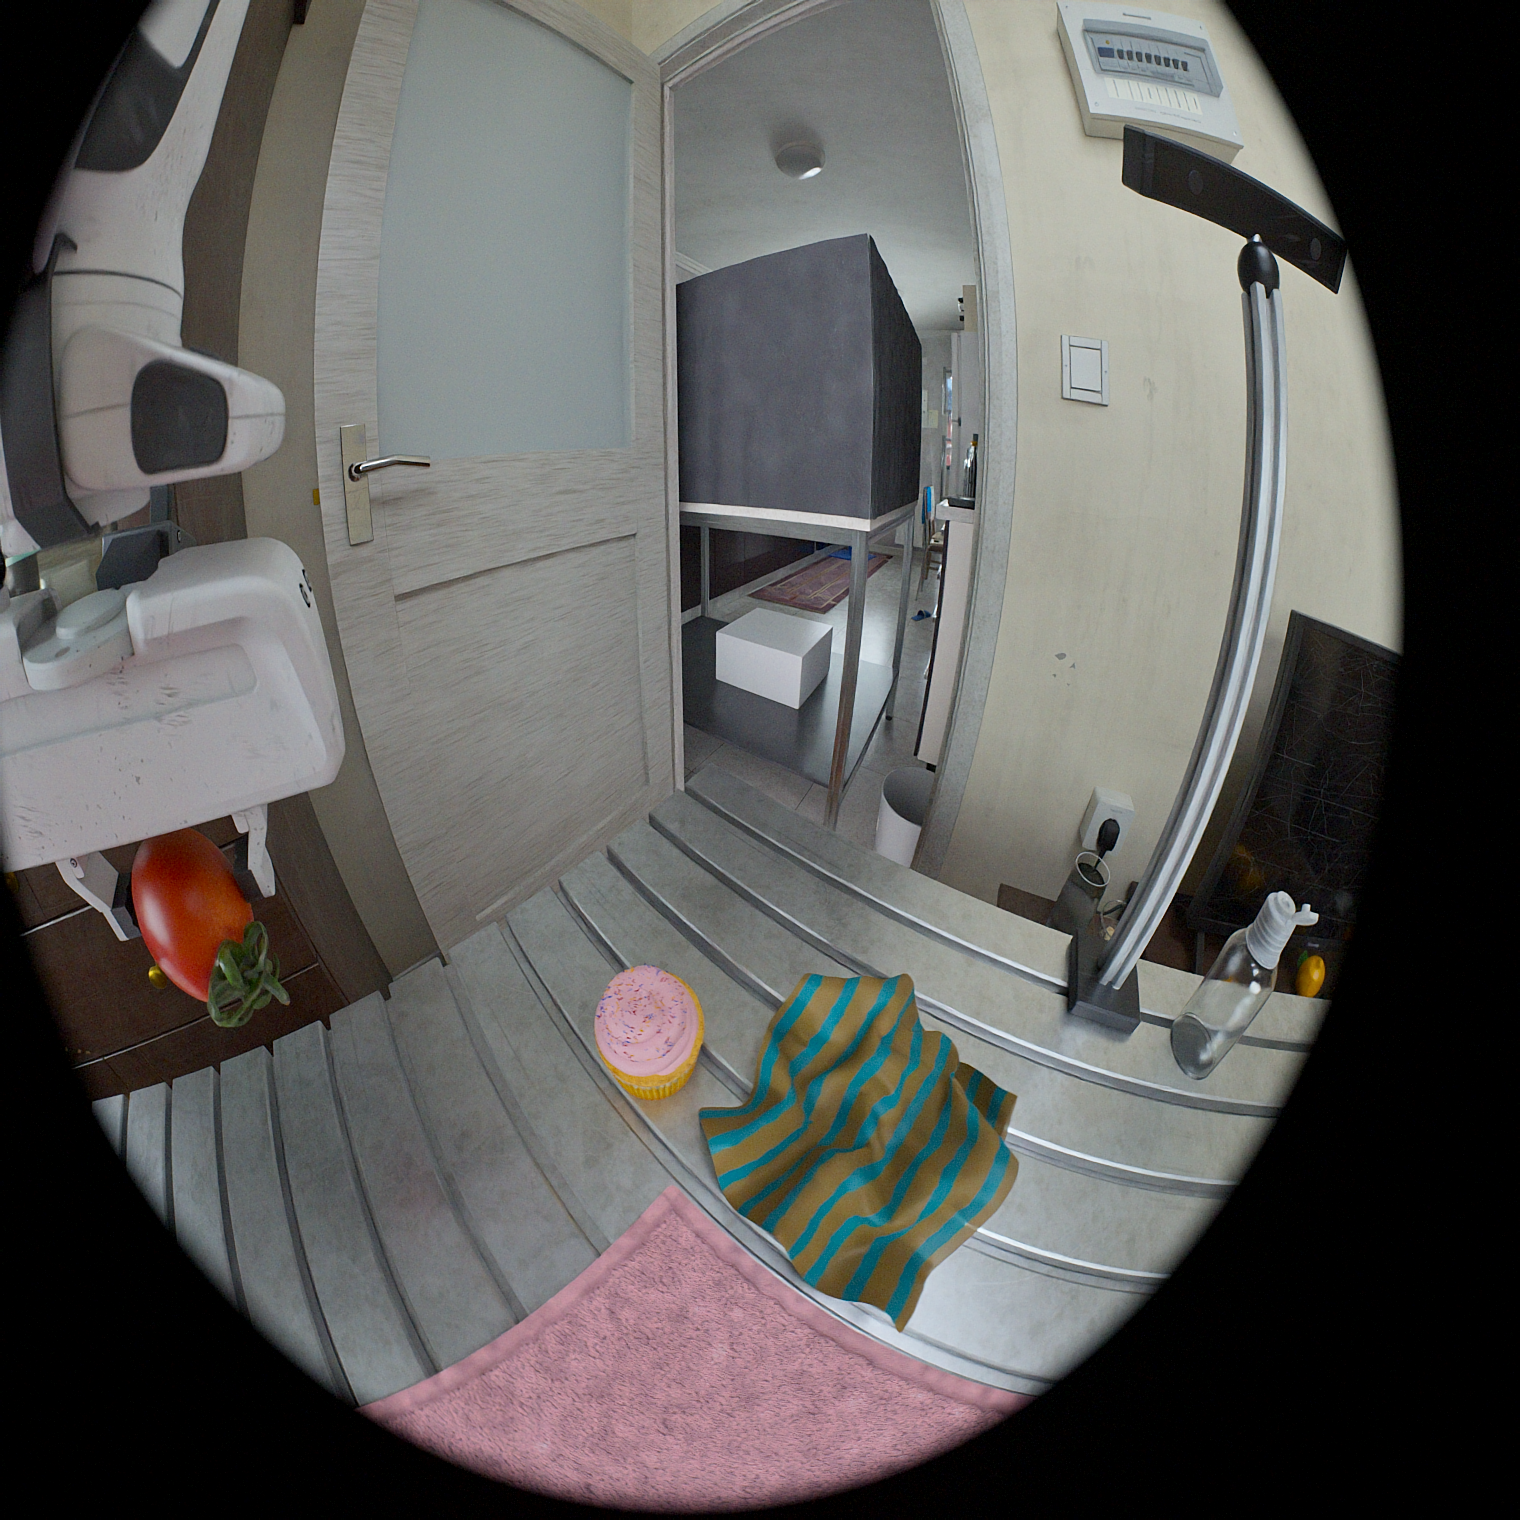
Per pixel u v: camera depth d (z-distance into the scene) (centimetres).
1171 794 34.8
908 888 26.7
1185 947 23.5
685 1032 16.3
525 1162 11.8
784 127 159.9
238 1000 18.9
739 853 32.2
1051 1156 7.7
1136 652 39.8
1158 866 11.4
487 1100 14.3
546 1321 5.2
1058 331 41.0
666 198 92.5
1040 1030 13.8
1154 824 37.1
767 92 136.4
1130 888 39.2
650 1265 8.2
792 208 238.9
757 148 179.6
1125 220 27.2
